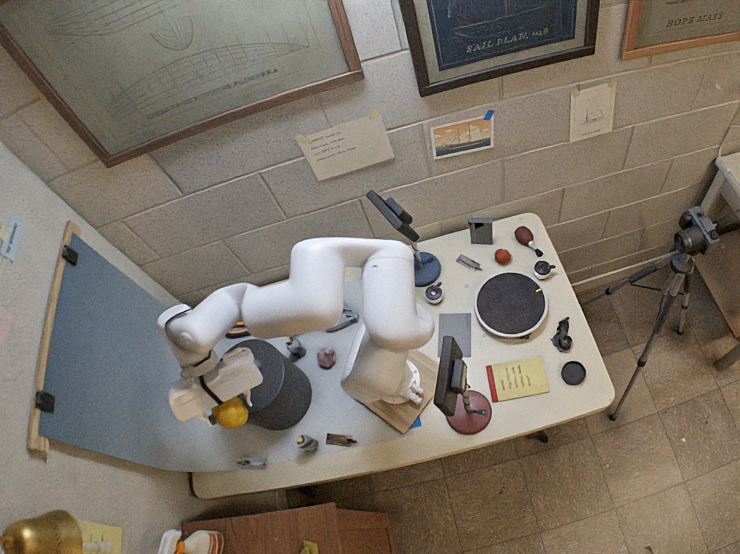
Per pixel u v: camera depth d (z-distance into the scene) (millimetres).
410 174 1223
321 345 1346
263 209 1226
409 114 1054
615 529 1499
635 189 1468
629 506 1529
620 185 1433
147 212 1141
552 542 1532
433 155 1175
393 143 1121
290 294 687
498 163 1247
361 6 810
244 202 1189
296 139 1049
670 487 1523
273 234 1321
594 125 1175
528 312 1221
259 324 716
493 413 1143
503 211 1436
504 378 1179
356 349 968
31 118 828
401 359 861
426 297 1322
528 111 1105
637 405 1721
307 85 919
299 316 678
